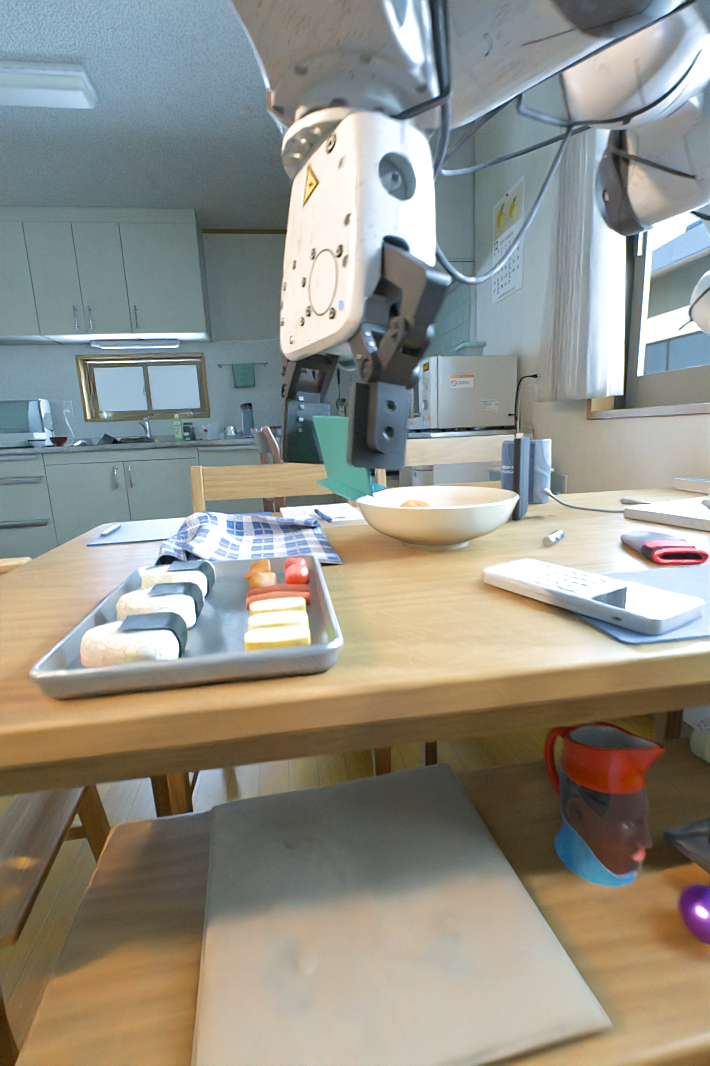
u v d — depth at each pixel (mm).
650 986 398
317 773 1287
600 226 1416
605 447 1589
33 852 719
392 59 223
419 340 219
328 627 400
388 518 650
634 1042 363
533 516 916
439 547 691
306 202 258
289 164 268
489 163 564
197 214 3454
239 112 2386
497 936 414
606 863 485
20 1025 756
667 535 635
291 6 198
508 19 261
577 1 242
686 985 398
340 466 294
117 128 2468
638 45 370
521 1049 350
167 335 3549
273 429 3762
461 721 423
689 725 1323
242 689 335
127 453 3349
